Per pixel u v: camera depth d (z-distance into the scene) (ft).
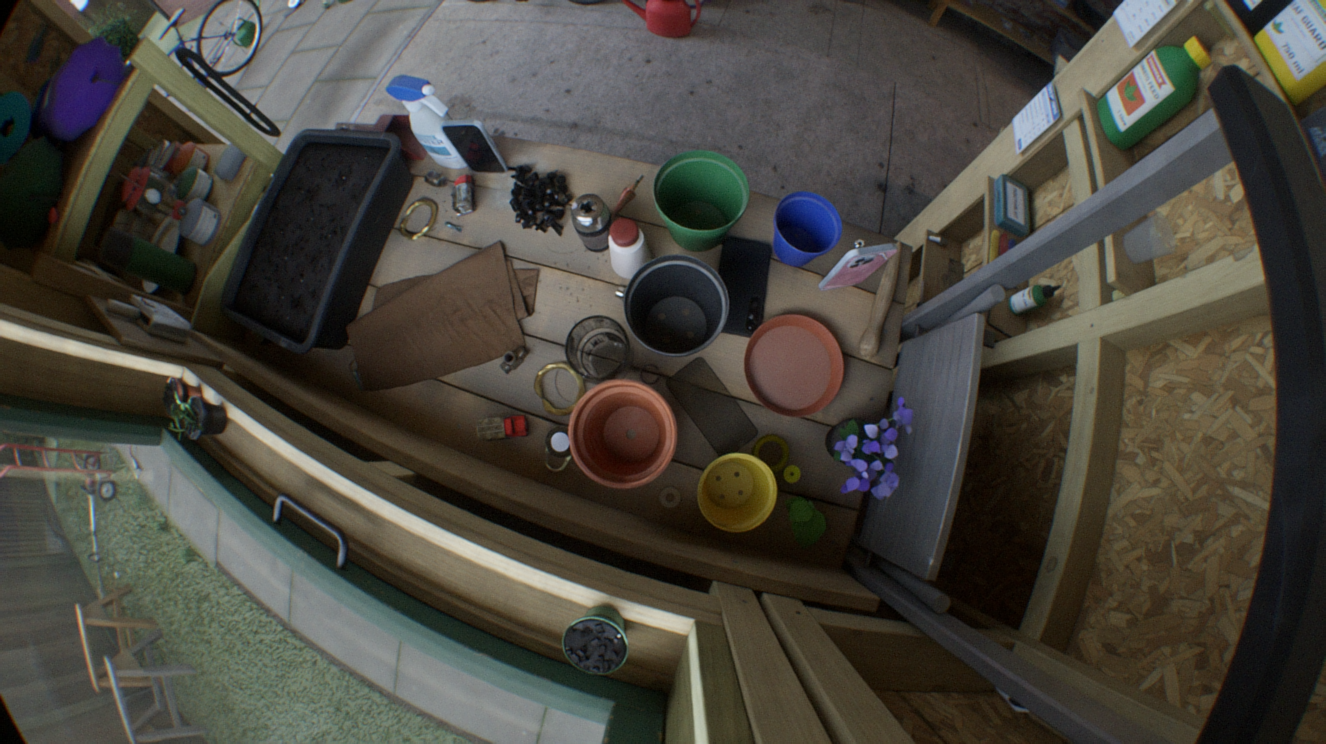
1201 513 0.842
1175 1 0.667
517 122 5.511
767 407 2.078
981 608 2.010
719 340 2.204
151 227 1.917
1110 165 1.409
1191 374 1.049
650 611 1.154
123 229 2.020
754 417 2.149
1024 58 6.040
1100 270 1.552
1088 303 1.606
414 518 1.183
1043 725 0.921
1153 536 1.058
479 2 6.007
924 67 5.815
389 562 1.158
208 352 1.544
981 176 2.841
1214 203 0.909
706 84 5.618
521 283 2.233
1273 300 0.277
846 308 2.236
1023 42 5.324
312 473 1.194
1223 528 0.711
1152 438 1.218
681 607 1.218
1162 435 1.162
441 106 1.831
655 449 2.070
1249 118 0.257
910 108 5.640
